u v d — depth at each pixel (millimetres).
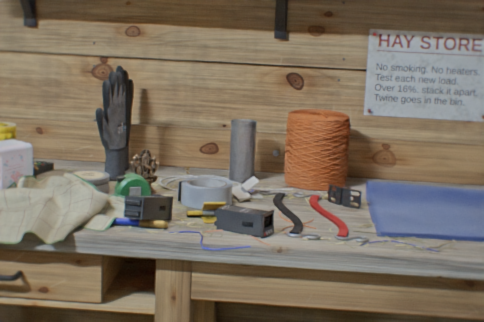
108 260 2135
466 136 2550
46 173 2471
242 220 2026
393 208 2259
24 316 2743
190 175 2487
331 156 2401
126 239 1982
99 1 2559
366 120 2563
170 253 1981
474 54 2505
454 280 1986
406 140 2545
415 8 2499
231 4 2534
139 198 2012
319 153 2394
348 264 1955
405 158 2550
